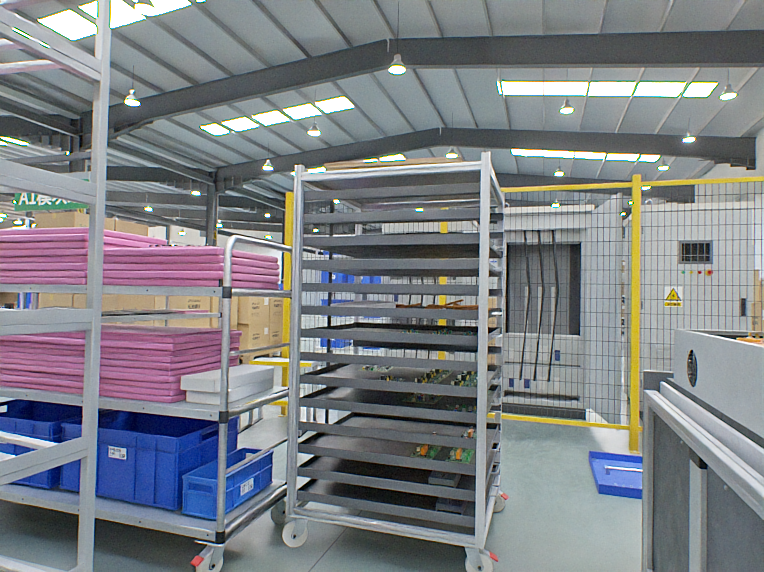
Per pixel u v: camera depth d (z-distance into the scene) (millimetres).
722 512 1064
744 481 904
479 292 1801
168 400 1887
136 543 2031
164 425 2415
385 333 1935
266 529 2175
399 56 13554
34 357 2099
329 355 2004
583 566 1925
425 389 1881
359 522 1914
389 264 1938
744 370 1094
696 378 1493
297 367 2023
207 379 1864
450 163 1847
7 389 2093
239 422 3663
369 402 2116
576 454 3335
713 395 1290
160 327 2328
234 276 1927
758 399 1021
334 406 1991
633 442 3417
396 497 2055
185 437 1959
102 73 1462
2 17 1192
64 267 2054
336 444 2140
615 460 3195
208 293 1800
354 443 2160
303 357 2039
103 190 1470
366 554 1981
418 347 2576
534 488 2715
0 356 2162
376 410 1937
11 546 1987
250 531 2154
